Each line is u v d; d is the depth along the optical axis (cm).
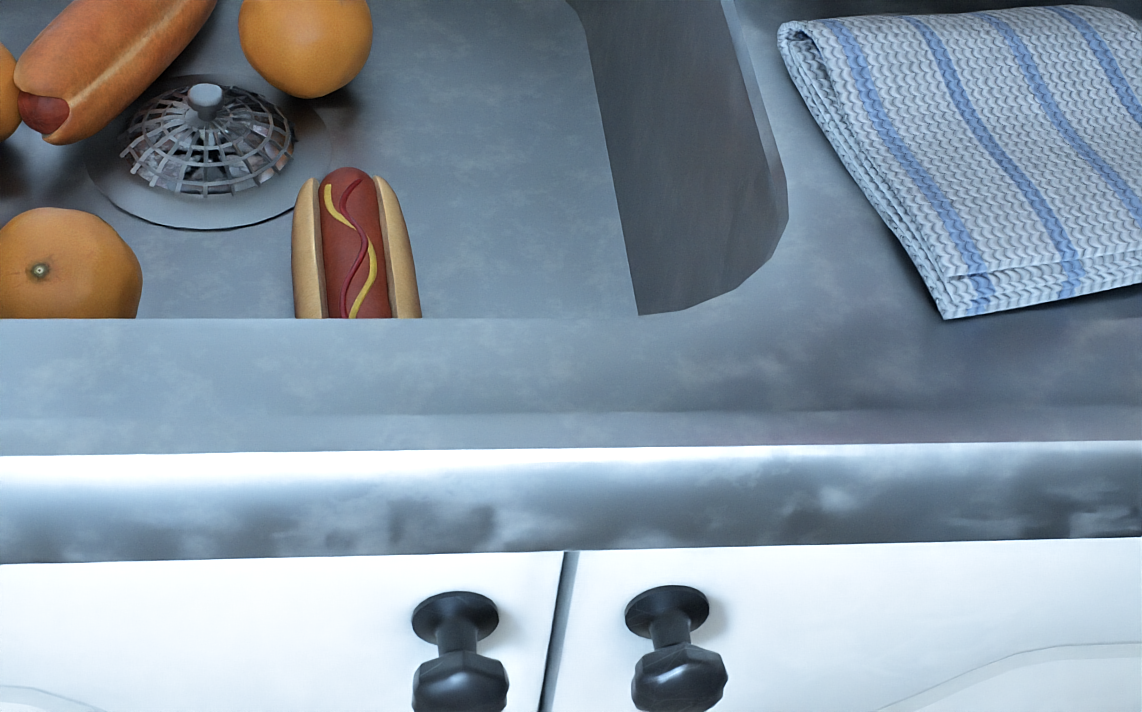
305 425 40.2
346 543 42.1
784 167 50.4
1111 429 43.3
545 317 65.6
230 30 76.6
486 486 41.1
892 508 43.7
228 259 66.0
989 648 52.6
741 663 51.5
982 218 46.7
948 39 52.2
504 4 80.3
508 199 70.4
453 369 42.7
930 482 43.1
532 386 42.6
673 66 63.5
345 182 65.3
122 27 68.8
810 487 42.7
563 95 75.7
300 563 45.1
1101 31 54.1
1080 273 46.5
